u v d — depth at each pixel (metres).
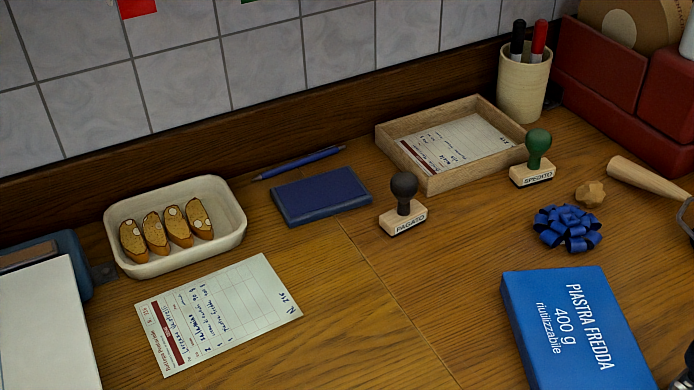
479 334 0.638
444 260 0.717
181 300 0.682
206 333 0.648
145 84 0.722
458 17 0.873
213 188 0.804
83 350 0.564
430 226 0.760
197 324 0.657
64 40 0.653
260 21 0.743
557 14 0.956
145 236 0.734
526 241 0.735
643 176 0.773
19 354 0.562
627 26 0.828
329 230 0.760
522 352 0.603
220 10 0.713
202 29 0.716
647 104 0.801
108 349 0.637
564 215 0.727
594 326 0.606
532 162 0.795
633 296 0.668
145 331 0.651
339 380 0.603
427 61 0.881
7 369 0.550
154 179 0.787
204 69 0.745
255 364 0.619
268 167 0.857
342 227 0.763
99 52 0.677
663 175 0.818
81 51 0.668
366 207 0.789
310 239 0.749
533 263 0.709
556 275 0.657
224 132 0.795
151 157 0.767
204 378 0.608
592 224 0.744
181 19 0.698
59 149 0.718
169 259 0.695
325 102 0.840
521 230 0.749
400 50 0.860
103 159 0.739
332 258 0.725
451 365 0.611
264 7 0.735
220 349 0.632
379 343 0.633
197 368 0.617
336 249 0.735
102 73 0.692
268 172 0.835
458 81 0.928
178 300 0.682
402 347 0.629
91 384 0.537
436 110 0.903
